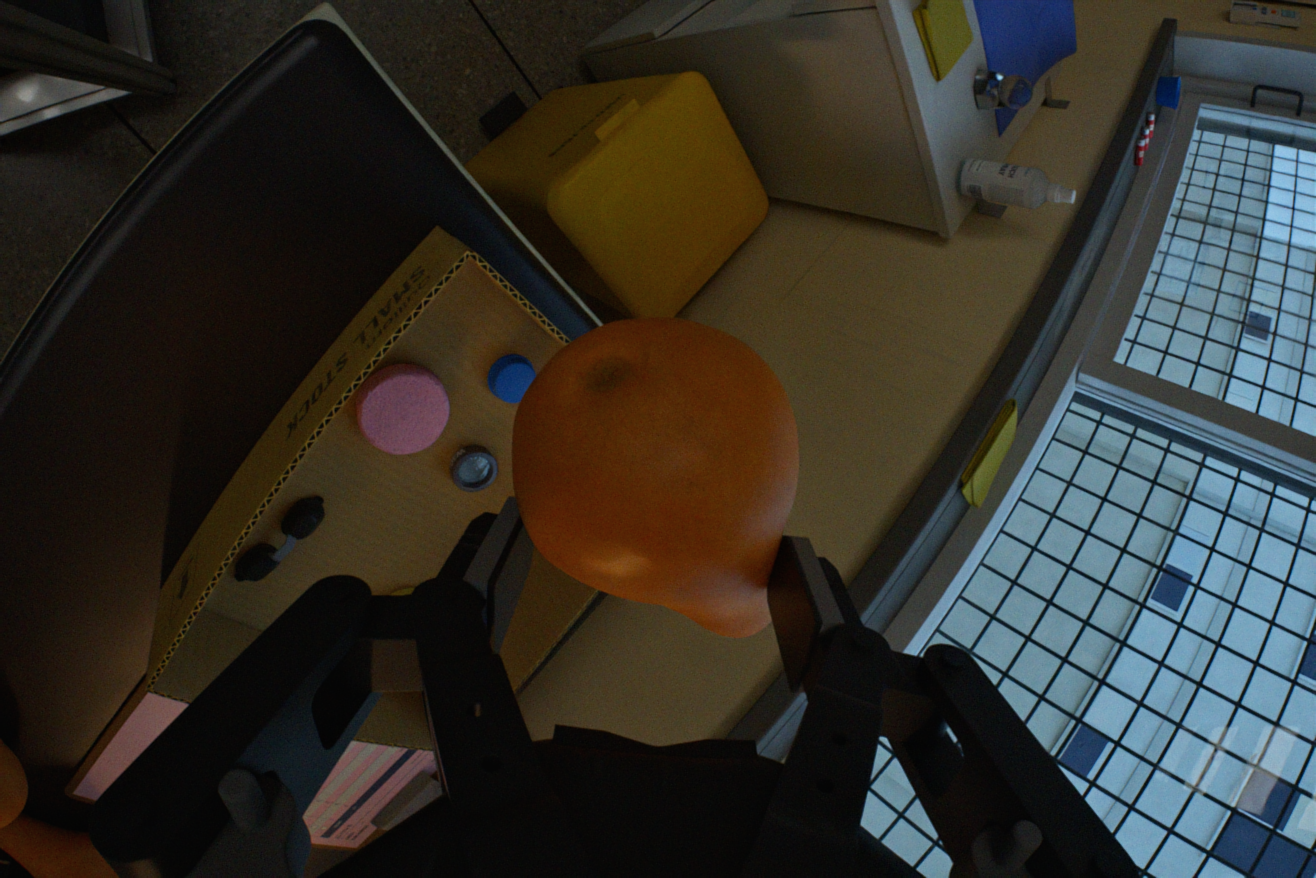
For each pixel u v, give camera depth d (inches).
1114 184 27.28
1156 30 36.09
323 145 9.33
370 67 9.77
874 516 22.82
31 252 19.29
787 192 38.92
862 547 22.13
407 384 11.46
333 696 2.71
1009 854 2.06
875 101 26.10
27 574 5.89
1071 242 25.85
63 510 6.58
